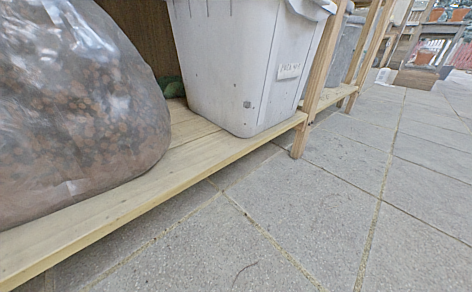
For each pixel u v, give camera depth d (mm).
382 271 338
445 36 2392
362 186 548
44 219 190
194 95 450
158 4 597
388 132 944
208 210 430
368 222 434
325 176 578
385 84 2388
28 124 170
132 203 216
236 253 348
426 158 729
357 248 375
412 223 440
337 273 330
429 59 2464
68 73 177
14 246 165
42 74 167
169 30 653
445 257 371
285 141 767
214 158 311
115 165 217
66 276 296
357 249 373
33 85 164
